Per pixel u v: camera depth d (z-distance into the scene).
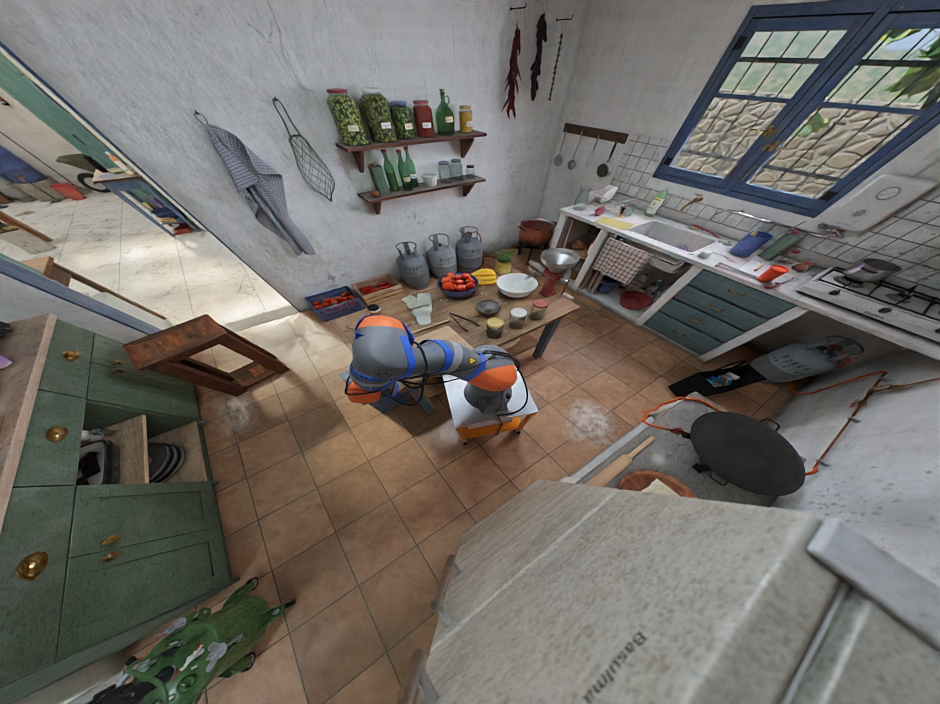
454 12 1.462
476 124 1.990
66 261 3.061
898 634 0.214
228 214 1.660
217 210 1.617
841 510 0.923
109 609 0.844
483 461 1.631
